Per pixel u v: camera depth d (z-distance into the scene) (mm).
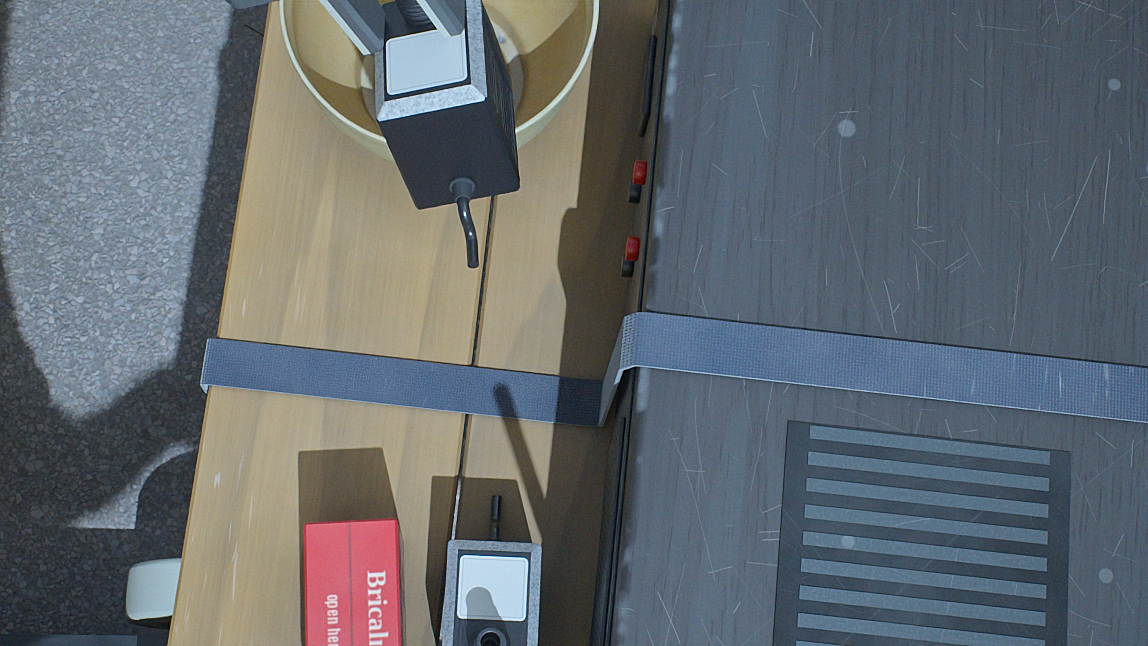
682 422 794
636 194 905
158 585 1459
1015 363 807
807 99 838
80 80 1759
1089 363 809
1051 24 855
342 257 960
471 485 932
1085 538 791
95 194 1729
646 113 902
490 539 907
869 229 823
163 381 1685
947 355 806
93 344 1691
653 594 773
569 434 942
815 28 848
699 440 792
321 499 926
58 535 1642
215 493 923
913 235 823
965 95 843
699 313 808
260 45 1779
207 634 904
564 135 986
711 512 784
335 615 837
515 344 953
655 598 773
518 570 852
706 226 819
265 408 936
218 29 1781
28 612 1623
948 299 816
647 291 812
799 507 786
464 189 733
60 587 1630
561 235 971
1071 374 807
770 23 847
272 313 950
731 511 785
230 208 1733
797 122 835
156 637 1432
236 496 923
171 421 1676
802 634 772
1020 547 787
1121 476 799
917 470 793
